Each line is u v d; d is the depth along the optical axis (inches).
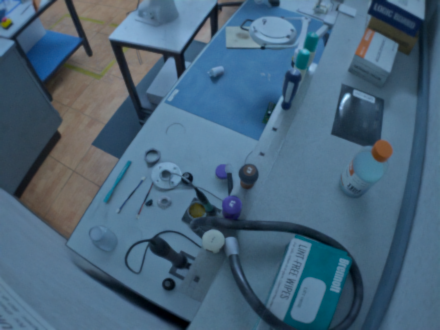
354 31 28.66
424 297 12.41
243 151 40.85
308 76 25.57
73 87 87.32
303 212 19.97
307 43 22.71
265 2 54.12
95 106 83.58
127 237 35.58
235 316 16.97
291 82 20.57
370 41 24.62
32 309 11.04
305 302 15.69
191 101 44.51
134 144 41.39
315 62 48.44
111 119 81.26
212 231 17.68
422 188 18.97
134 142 41.53
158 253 24.52
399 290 15.60
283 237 19.23
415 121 23.25
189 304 32.09
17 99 57.72
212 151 40.85
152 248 24.32
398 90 25.01
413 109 24.06
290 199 20.39
